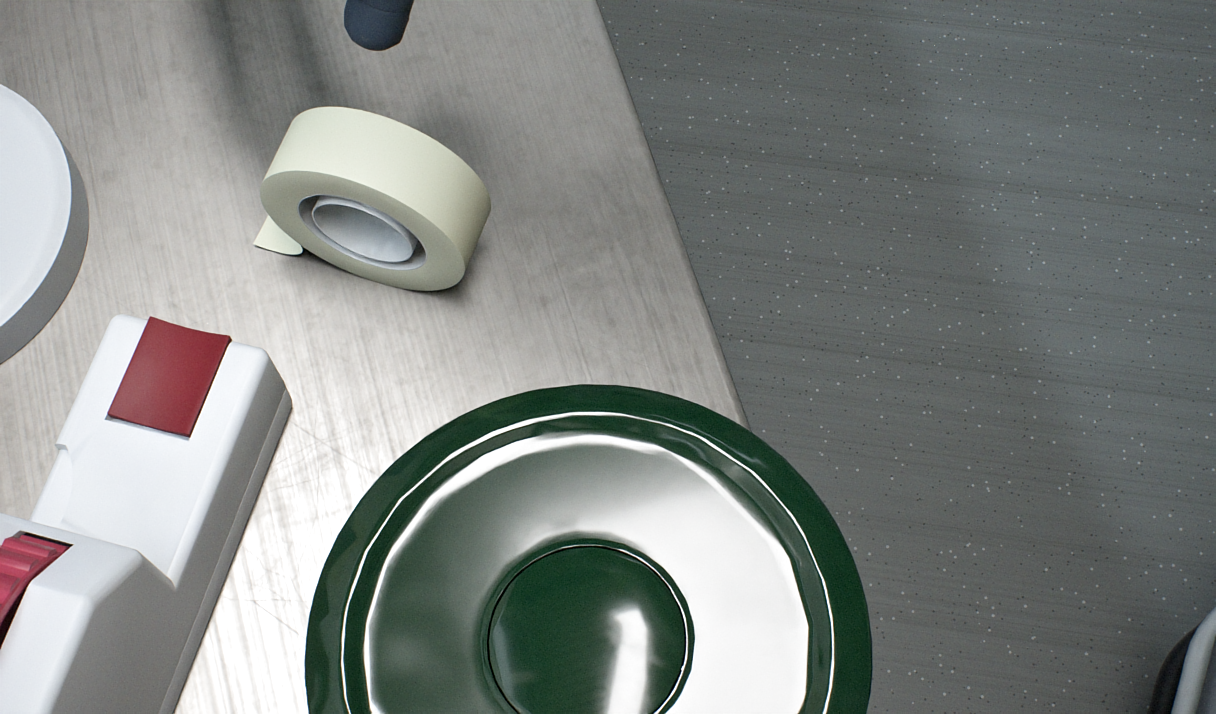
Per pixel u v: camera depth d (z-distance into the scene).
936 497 1.338
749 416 1.373
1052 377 1.378
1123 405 1.365
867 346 1.395
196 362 0.400
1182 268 1.415
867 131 1.483
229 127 0.466
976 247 1.431
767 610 0.250
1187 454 1.345
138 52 0.478
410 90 0.469
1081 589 1.302
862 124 1.486
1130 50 1.509
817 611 0.248
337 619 0.250
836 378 1.384
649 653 0.247
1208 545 1.313
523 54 0.473
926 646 1.288
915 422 1.365
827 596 0.248
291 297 0.443
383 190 0.394
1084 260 1.422
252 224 0.453
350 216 0.432
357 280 0.444
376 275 0.440
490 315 0.439
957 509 1.333
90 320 0.442
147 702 0.377
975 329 1.398
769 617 0.249
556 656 0.247
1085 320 1.398
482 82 0.469
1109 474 1.341
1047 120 1.481
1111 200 1.445
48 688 0.329
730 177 1.468
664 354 0.432
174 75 0.474
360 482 0.420
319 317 0.440
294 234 0.433
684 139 1.486
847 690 0.243
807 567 0.251
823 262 1.430
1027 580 1.307
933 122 1.484
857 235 1.439
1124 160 1.461
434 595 0.252
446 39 0.476
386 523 0.256
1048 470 1.344
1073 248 1.427
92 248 0.451
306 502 0.419
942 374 1.382
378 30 0.406
